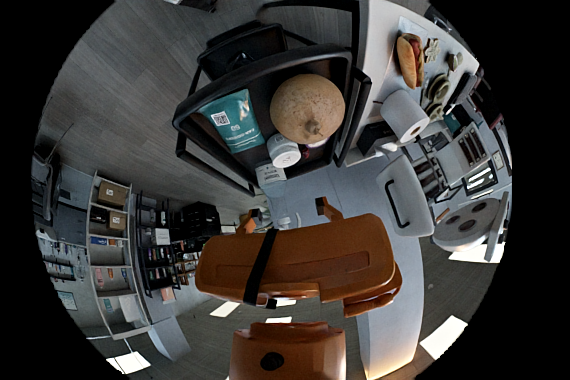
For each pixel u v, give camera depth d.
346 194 0.804
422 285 0.418
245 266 0.116
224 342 1.384
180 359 0.649
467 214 0.161
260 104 0.217
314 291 0.080
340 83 0.172
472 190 0.784
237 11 0.341
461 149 0.246
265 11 0.370
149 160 1.177
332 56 0.117
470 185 0.843
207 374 0.495
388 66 0.152
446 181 0.341
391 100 0.229
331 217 0.138
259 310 2.692
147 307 0.958
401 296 0.464
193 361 0.703
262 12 0.375
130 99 0.540
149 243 1.603
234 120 0.215
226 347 1.236
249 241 0.136
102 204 0.930
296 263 0.105
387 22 0.062
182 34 0.363
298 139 0.194
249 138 0.269
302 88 0.141
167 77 0.571
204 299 3.493
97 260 0.610
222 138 0.256
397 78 0.176
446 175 0.351
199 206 2.667
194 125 0.203
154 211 1.877
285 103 0.157
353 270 0.085
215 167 1.756
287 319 2.047
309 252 0.109
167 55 0.438
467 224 0.129
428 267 1.312
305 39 0.199
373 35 0.097
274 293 0.084
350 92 0.279
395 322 0.388
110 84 0.334
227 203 3.310
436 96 0.167
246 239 0.139
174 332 1.031
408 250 0.562
